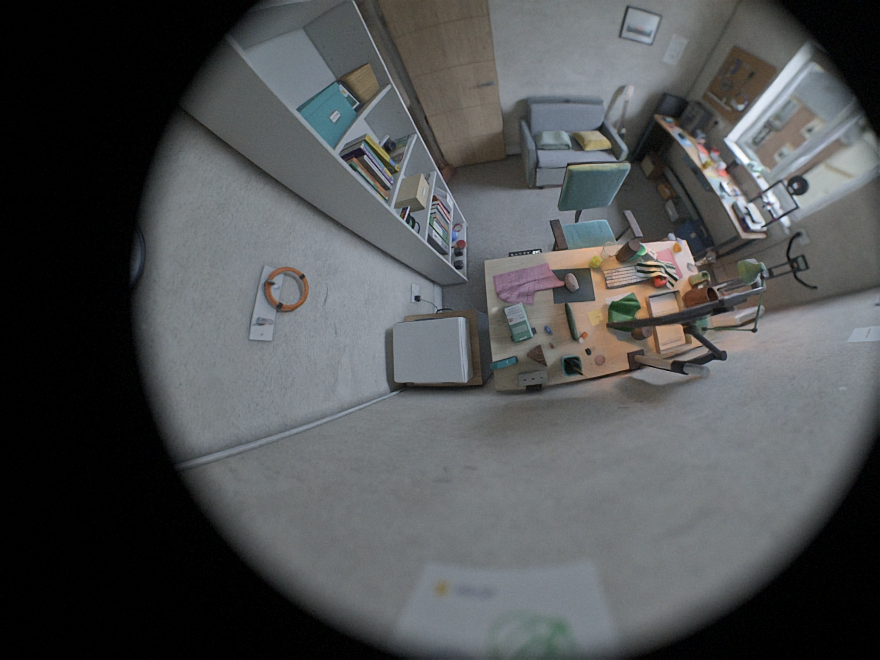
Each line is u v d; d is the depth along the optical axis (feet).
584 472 0.796
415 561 0.277
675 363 1.656
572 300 2.903
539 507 0.592
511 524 0.501
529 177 6.018
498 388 2.563
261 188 0.875
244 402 0.592
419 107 4.433
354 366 2.035
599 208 6.286
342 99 1.102
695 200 5.647
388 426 1.462
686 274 2.945
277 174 0.958
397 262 3.511
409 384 3.007
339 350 1.846
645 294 2.879
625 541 0.324
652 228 5.981
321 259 1.731
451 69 3.433
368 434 1.236
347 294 2.144
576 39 2.975
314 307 1.578
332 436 1.050
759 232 3.054
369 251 2.686
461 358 2.640
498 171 7.045
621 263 3.065
